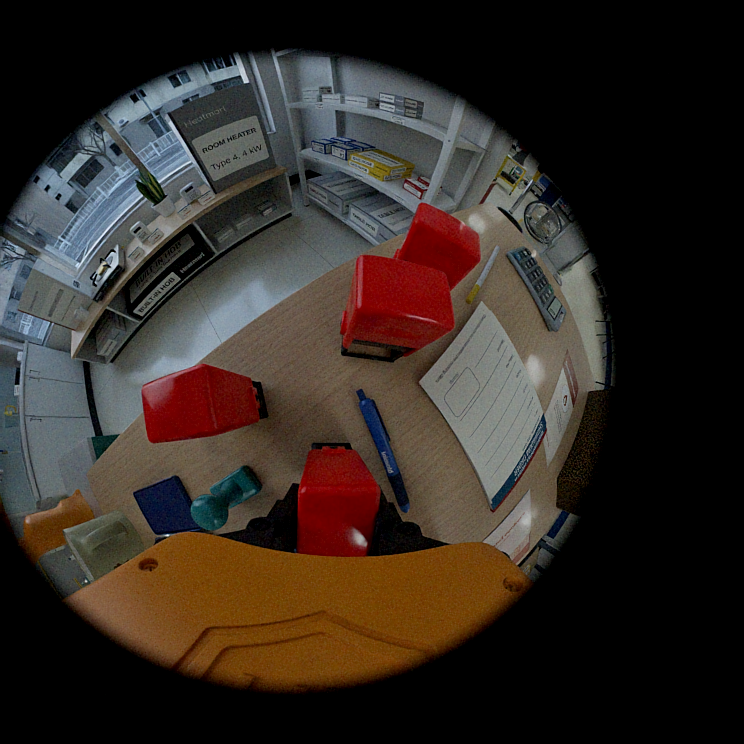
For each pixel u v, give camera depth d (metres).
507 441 0.115
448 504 0.127
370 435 0.157
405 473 0.144
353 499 0.068
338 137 0.553
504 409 0.122
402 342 0.105
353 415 0.162
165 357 1.101
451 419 0.137
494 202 0.833
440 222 0.078
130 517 0.186
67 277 0.595
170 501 0.168
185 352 1.075
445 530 0.120
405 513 0.136
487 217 0.158
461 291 0.157
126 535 0.155
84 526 0.110
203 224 1.120
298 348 0.180
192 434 0.084
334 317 0.178
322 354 0.175
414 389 0.155
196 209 0.746
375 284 0.080
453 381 0.141
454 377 0.141
